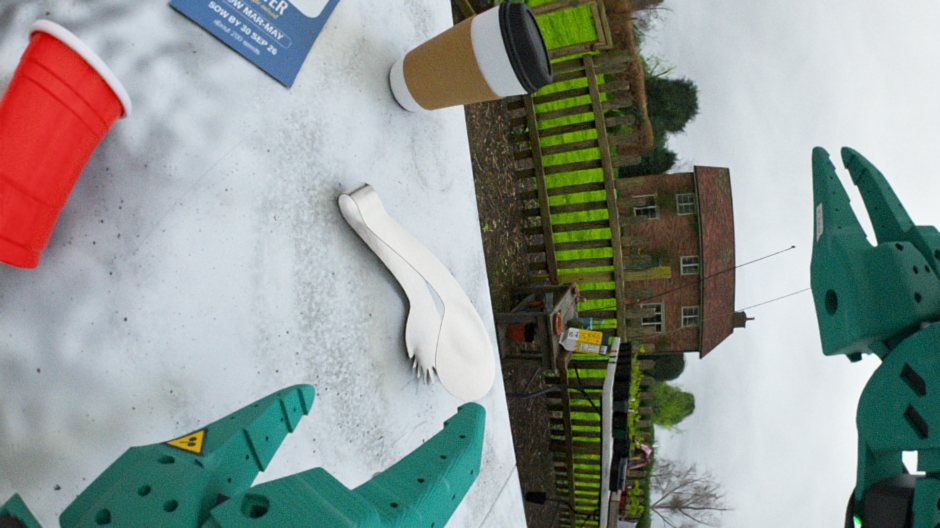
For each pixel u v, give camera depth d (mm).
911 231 62
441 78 190
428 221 252
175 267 87
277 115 131
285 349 134
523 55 167
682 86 20535
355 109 181
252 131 119
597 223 2441
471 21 171
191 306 93
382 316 199
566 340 1726
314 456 137
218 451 56
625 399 1623
